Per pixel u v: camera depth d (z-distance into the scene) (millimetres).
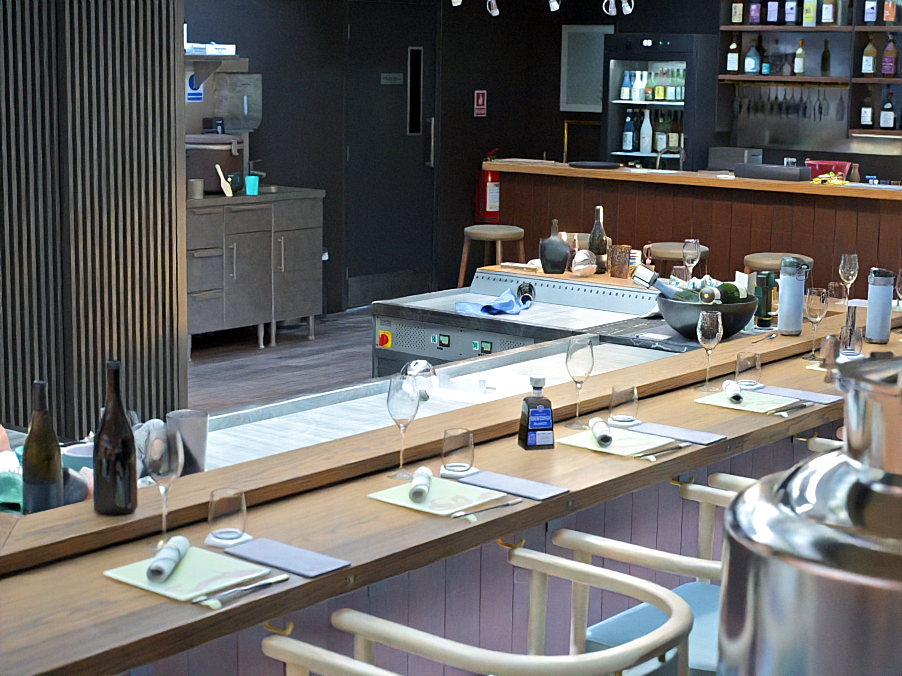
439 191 11540
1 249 5896
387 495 3499
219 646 3471
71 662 2556
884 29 10098
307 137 10446
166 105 6307
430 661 4051
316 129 10501
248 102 9832
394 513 3408
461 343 6254
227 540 3163
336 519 3357
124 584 2927
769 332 5476
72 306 6072
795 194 8475
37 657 2570
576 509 3621
